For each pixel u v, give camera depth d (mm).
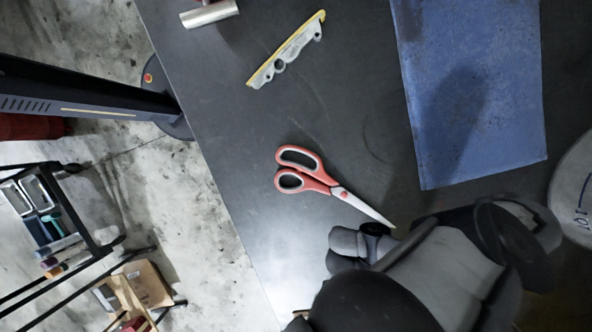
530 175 209
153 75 879
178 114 882
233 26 210
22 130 1076
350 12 194
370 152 224
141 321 1258
